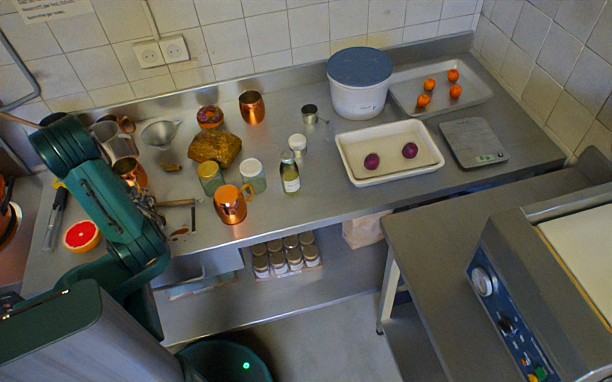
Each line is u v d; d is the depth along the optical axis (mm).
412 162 1328
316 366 1766
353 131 1384
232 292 1795
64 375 631
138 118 1540
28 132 1483
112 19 1268
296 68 1560
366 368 1748
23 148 1525
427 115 1445
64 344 576
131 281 814
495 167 1299
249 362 1556
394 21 1541
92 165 696
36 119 1453
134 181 1233
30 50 1271
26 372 580
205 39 1400
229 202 1143
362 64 1410
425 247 1130
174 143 1458
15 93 1361
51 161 649
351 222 1744
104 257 843
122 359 678
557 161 1314
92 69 1371
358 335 1842
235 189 1172
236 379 1518
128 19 1282
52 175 1393
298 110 1533
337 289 1776
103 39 1307
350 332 1852
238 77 1537
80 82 1394
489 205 1207
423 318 1017
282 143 1425
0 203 1322
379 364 1756
